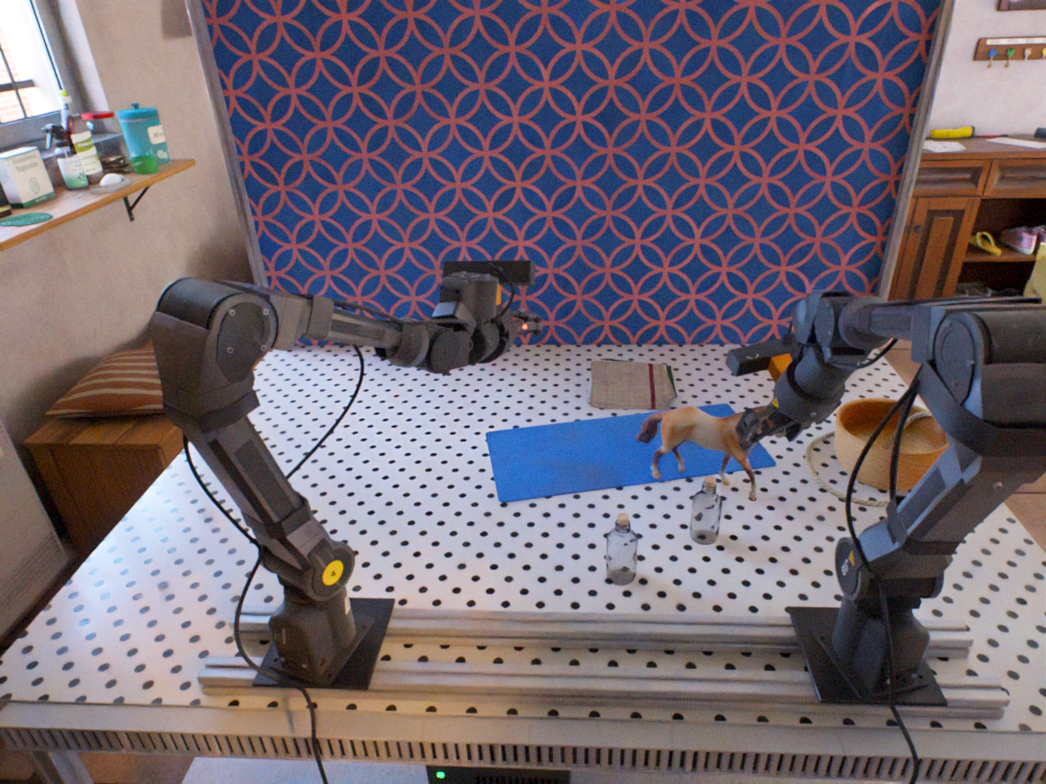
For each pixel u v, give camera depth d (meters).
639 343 1.527
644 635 0.807
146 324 2.373
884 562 0.647
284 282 1.502
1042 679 0.770
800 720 0.736
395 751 0.747
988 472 0.509
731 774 0.732
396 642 0.837
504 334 0.915
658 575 0.924
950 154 2.727
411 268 1.470
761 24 1.210
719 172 1.338
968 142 2.882
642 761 0.731
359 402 1.347
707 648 0.812
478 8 1.222
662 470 1.122
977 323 0.488
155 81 2.421
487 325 0.876
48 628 0.877
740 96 1.269
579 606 0.882
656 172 1.344
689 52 1.238
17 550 1.643
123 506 1.850
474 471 1.140
